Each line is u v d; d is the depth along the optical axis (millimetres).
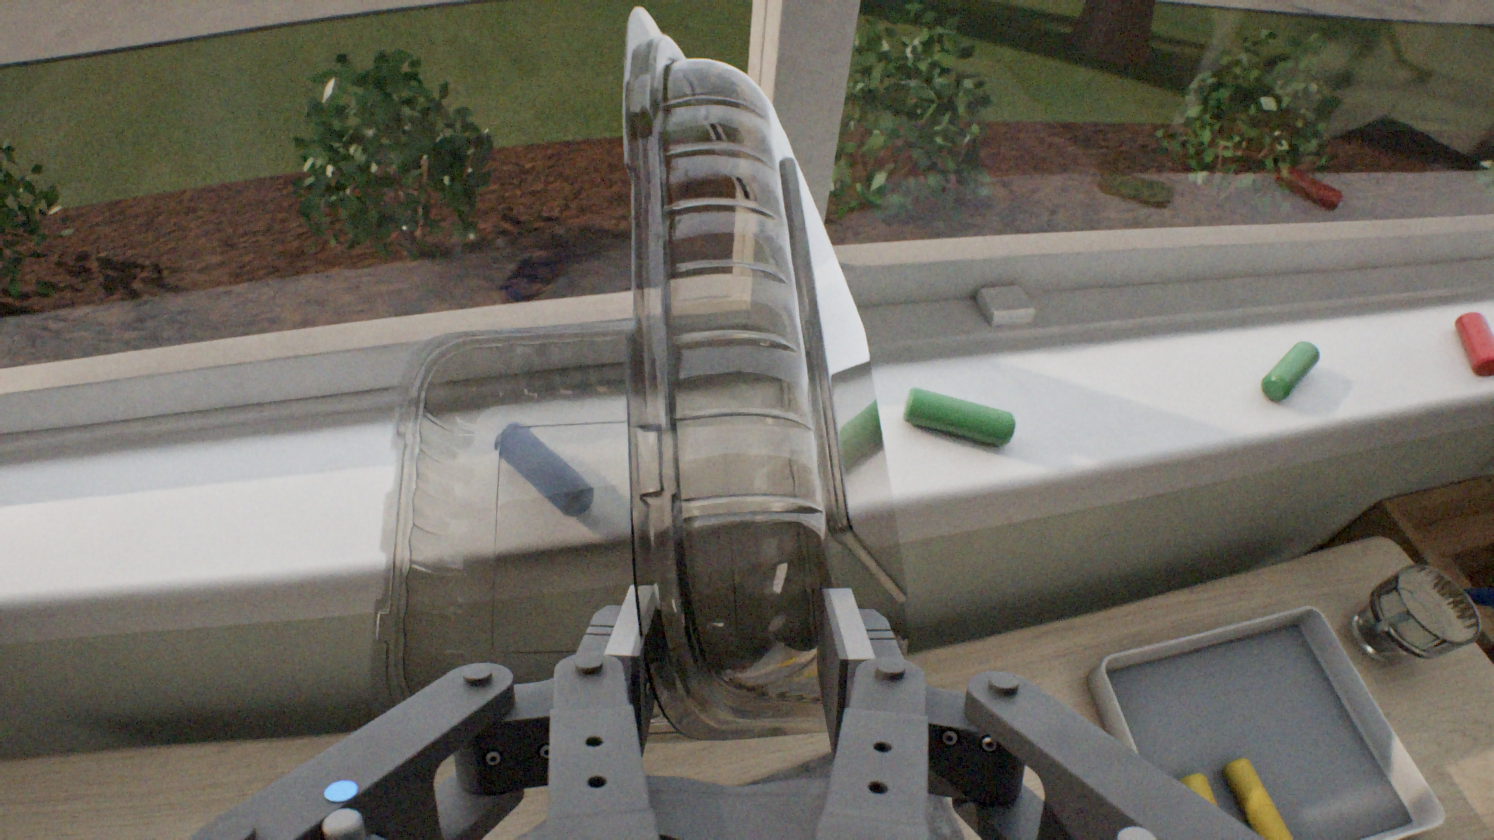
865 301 566
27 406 443
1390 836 508
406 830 95
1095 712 606
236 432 485
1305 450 592
